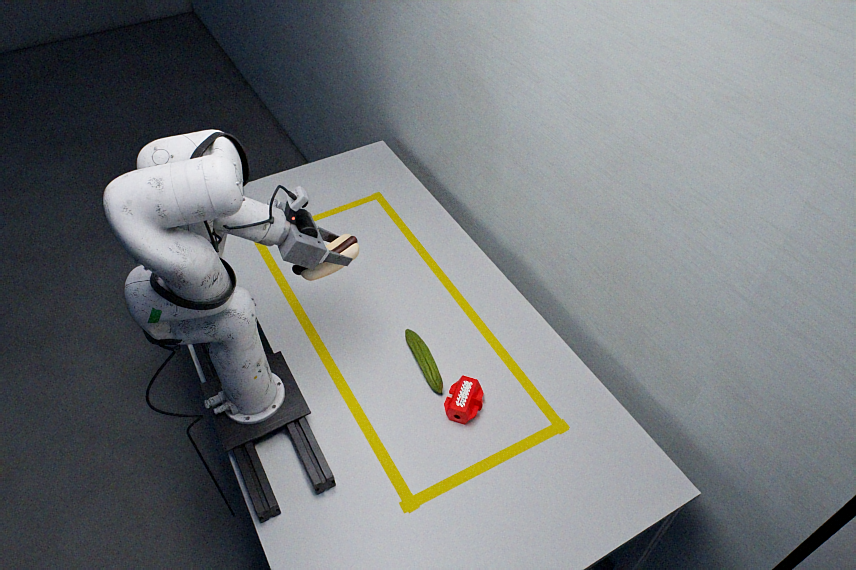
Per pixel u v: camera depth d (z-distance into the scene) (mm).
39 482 1966
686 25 903
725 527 1263
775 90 821
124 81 3703
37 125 3379
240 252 1651
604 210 1224
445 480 1208
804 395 966
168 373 2252
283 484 1204
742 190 925
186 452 2036
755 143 876
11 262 2649
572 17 1102
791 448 1029
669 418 1291
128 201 799
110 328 2398
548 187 1363
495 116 1444
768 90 830
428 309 1511
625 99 1063
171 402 2167
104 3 4065
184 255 854
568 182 1293
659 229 1109
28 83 3691
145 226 814
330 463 1234
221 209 835
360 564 1101
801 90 791
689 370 1180
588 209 1267
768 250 924
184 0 4297
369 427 1289
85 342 2351
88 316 2440
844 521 1771
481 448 1255
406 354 1418
